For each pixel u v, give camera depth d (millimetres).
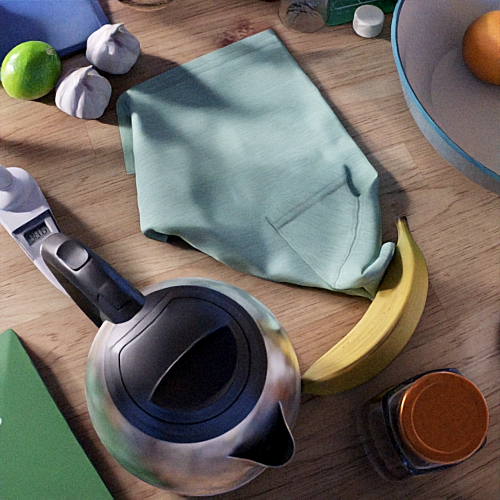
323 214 542
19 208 509
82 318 503
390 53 620
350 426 485
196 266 525
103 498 442
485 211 561
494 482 473
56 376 485
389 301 489
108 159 557
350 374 469
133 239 531
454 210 559
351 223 536
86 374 330
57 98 543
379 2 643
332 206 545
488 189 518
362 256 506
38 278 513
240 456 308
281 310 516
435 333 516
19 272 514
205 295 307
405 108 596
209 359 295
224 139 566
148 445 293
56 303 507
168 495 458
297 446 477
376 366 476
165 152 544
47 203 525
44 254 342
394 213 554
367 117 589
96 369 308
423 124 511
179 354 287
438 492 469
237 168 556
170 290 310
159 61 599
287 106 585
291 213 540
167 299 304
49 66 537
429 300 527
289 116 581
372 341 475
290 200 544
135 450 301
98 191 545
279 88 592
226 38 614
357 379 472
